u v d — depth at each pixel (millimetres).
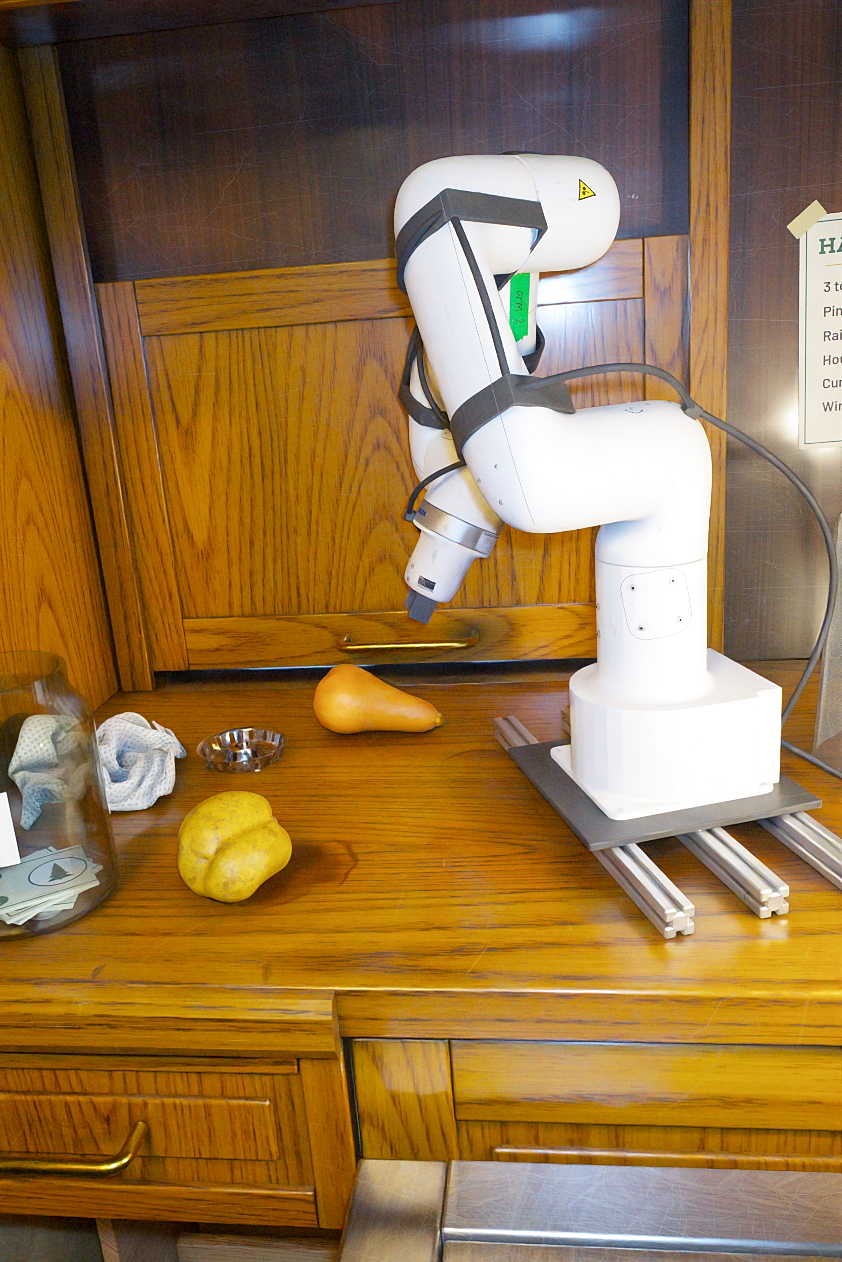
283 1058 650
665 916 629
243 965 640
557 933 649
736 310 1008
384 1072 644
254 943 663
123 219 1051
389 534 1089
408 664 1140
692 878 699
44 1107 687
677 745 729
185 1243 1206
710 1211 575
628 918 659
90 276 1032
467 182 689
